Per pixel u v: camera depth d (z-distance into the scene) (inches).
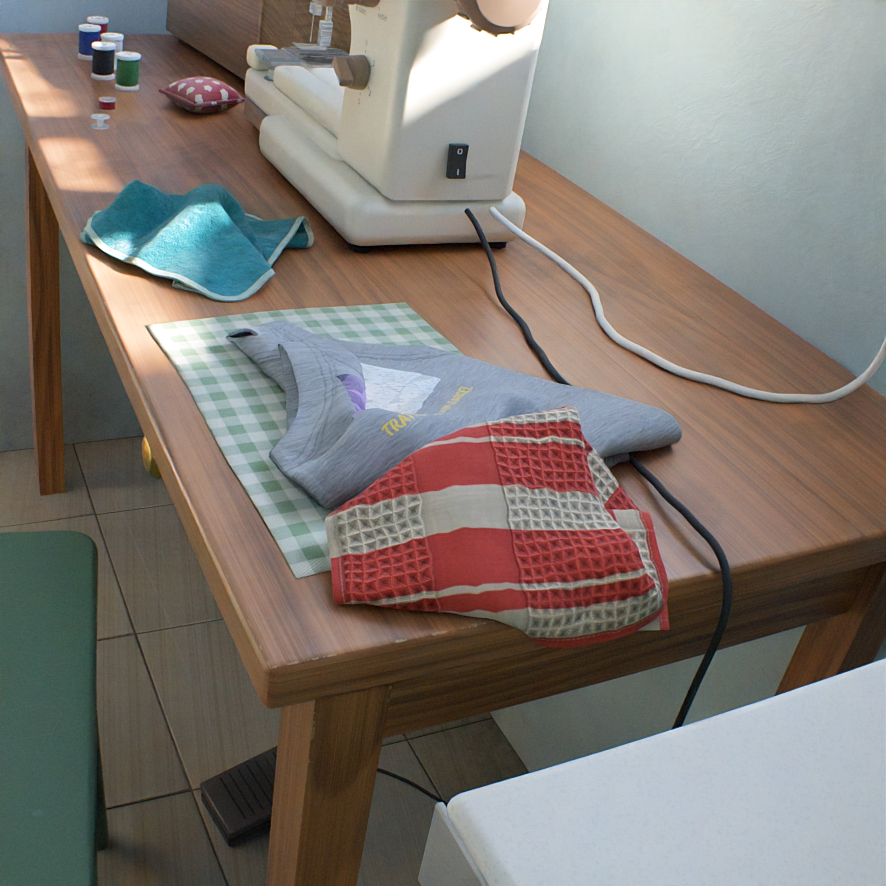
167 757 52.68
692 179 39.23
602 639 20.82
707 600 22.94
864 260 32.42
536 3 30.37
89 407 74.01
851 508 25.75
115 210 31.92
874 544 25.06
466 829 8.71
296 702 18.86
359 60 32.83
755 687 39.29
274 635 18.84
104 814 46.16
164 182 37.75
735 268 37.81
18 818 27.64
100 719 53.99
